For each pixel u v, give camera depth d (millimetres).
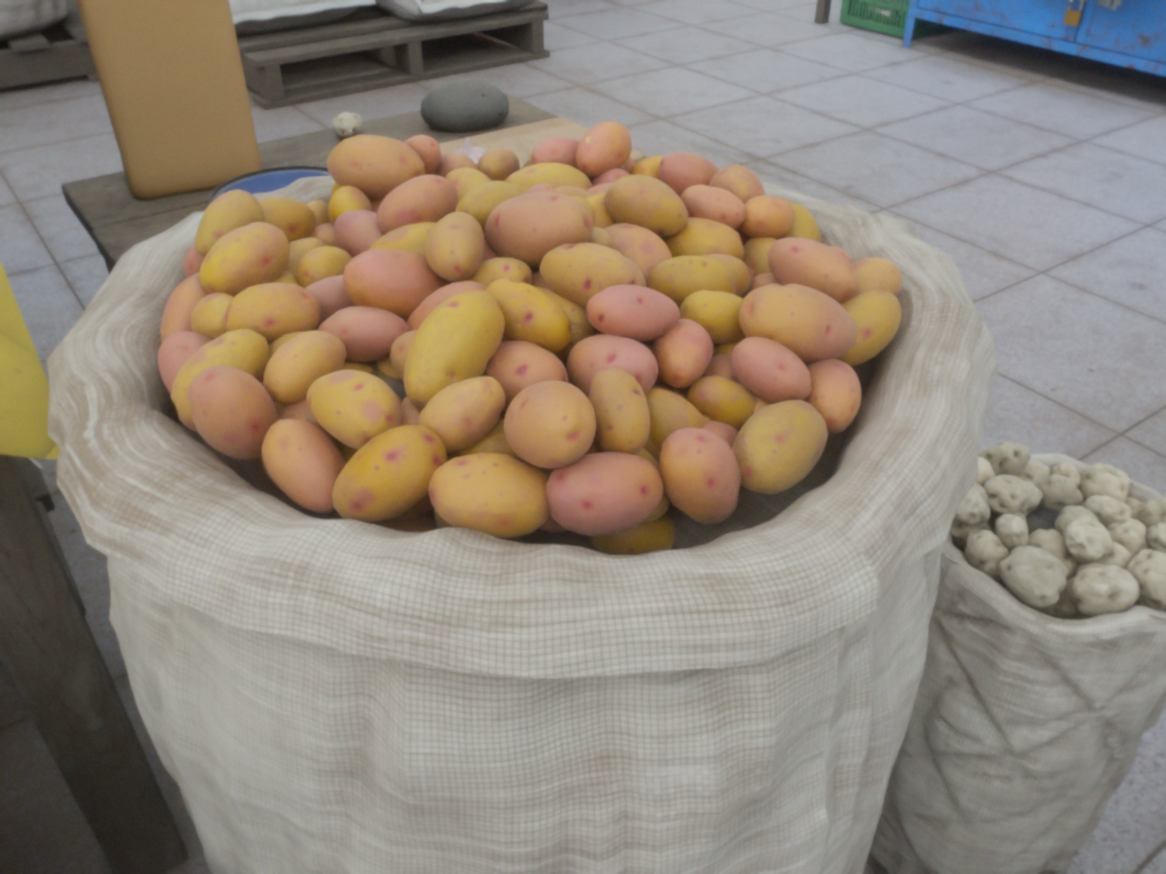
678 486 368
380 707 372
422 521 405
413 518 397
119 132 891
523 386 390
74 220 2147
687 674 364
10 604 680
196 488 374
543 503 360
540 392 354
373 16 3210
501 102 1092
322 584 335
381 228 505
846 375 423
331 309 459
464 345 382
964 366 446
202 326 448
